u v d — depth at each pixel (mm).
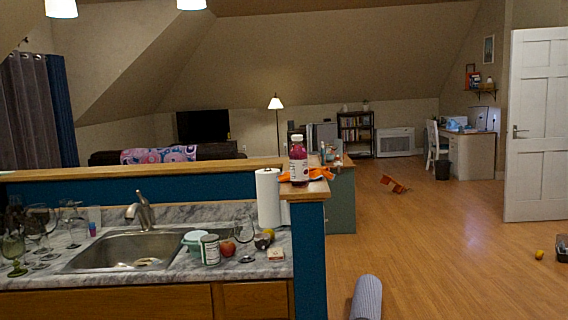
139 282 1611
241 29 6996
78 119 5598
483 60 6601
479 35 6762
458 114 7777
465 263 3596
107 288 1623
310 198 1500
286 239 1889
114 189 2205
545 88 4272
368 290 2831
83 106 5527
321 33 7119
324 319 1606
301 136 1559
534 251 3762
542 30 4156
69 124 5384
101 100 5685
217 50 7406
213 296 1636
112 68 5425
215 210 2188
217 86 8265
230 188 2185
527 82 4260
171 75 7519
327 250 4046
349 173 4339
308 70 7924
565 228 4272
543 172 4418
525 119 4328
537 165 4417
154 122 9042
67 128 5279
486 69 6576
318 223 1536
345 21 6904
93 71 5439
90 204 2224
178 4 1889
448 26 7060
